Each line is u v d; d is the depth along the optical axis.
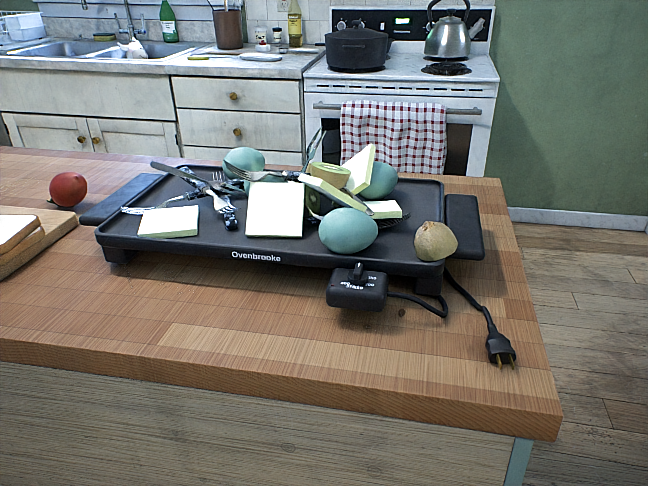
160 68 2.087
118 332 0.584
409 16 2.306
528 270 2.354
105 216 0.715
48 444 0.672
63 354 0.573
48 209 0.876
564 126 2.500
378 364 0.533
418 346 0.557
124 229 0.699
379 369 0.526
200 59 2.163
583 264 2.395
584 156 2.552
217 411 0.571
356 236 0.597
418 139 1.951
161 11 2.525
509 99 2.487
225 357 0.545
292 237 0.671
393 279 0.673
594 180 2.602
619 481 1.416
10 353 0.590
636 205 2.624
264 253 0.626
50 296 0.649
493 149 2.623
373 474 0.571
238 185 0.777
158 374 0.558
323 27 2.486
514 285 0.658
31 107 2.331
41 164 1.069
